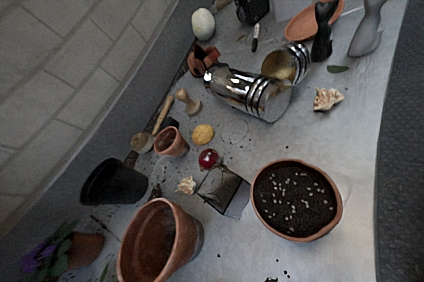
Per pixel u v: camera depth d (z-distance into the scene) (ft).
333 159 1.020
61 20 1.696
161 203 1.071
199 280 1.077
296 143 1.168
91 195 1.561
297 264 0.887
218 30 2.579
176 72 2.624
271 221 0.775
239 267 1.000
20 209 1.639
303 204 0.740
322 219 0.689
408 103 3.576
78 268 1.646
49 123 1.677
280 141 1.232
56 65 1.680
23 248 1.649
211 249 1.120
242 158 1.322
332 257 0.844
